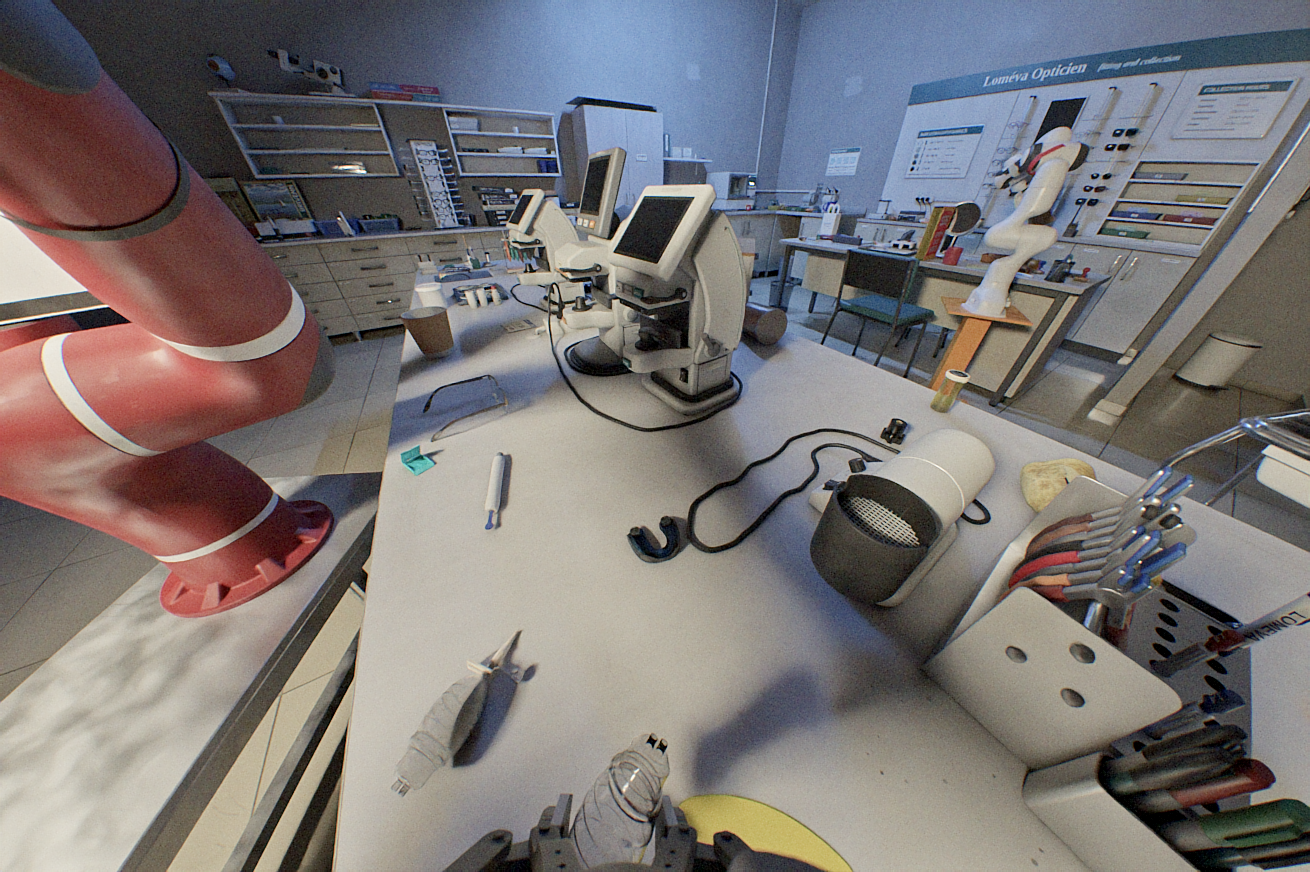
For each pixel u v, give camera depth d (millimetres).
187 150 2287
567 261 647
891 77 3475
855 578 268
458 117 2841
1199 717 167
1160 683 160
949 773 231
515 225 1001
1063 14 2398
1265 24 1722
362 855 202
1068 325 1887
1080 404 2027
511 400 671
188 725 340
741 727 258
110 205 162
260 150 2358
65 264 185
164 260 198
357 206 2904
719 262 503
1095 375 2358
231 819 658
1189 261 2068
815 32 3963
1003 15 2666
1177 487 228
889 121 3616
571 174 3635
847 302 2191
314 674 889
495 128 3122
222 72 2120
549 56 3065
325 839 644
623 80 3450
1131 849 166
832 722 259
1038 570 257
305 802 687
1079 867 190
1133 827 163
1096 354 2604
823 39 3913
